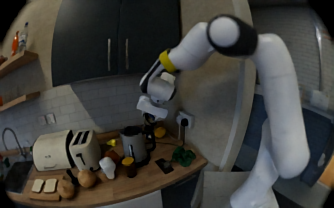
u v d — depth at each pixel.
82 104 0.706
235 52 0.177
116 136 0.921
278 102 0.159
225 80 0.468
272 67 0.147
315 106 0.594
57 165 0.423
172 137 0.934
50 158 0.401
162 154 0.723
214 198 0.361
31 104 0.415
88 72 0.443
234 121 0.453
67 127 0.670
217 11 0.363
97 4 0.310
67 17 0.251
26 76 0.324
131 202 0.432
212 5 0.367
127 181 0.490
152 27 0.525
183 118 0.772
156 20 0.517
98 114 0.799
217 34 0.169
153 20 0.509
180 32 0.658
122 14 0.412
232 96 0.453
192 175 0.626
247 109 0.466
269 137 0.220
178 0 0.555
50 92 0.519
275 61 0.136
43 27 0.270
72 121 0.687
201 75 0.600
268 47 0.137
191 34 0.267
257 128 1.809
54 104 0.563
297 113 0.125
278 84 0.148
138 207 0.473
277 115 0.167
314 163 0.484
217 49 0.198
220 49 0.191
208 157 0.658
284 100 0.144
